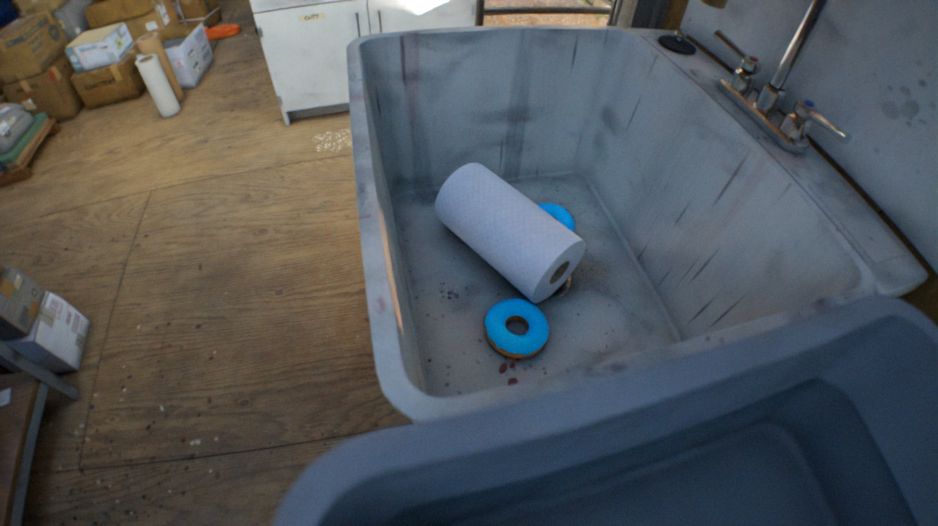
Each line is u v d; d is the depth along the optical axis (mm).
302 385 1148
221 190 1626
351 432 1076
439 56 622
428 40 598
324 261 1420
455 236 752
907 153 349
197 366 1158
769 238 453
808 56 445
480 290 684
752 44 528
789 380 206
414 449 136
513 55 647
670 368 157
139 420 1040
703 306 581
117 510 884
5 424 816
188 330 1230
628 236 751
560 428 142
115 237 1454
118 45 1914
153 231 1479
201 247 1438
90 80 1932
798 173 428
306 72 1704
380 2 1541
